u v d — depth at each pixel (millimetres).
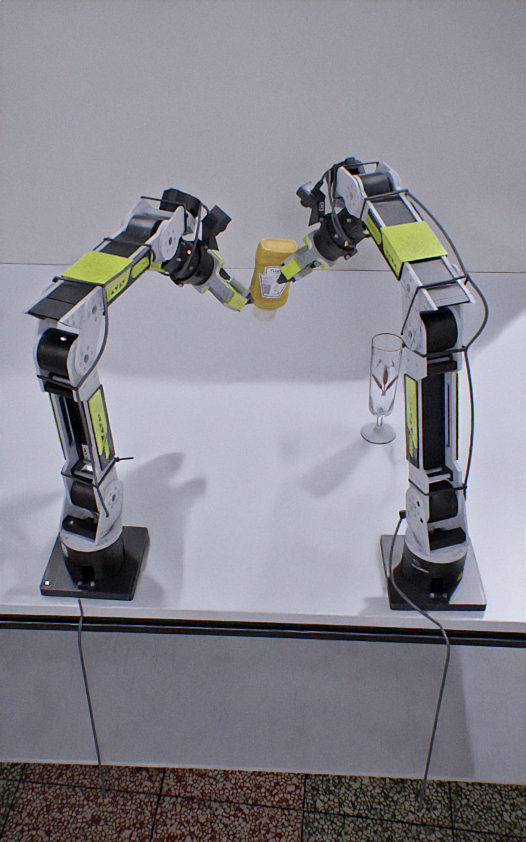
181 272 1413
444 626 1370
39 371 1208
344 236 1425
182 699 1836
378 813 1901
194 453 1661
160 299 2090
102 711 1817
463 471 1618
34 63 1937
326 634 1410
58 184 2096
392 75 1915
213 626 1418
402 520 1523
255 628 1415
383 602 1385
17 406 1775
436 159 2018
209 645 1939
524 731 1779
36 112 1999
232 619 1385
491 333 1968
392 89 1932
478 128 1973
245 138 2010
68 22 1885
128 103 1977
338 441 1686
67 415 1312
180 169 2060
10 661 1913
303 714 1808
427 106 1950
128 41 1900
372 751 1745
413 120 1969
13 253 2209
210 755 1740
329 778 1960
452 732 1777
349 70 1913
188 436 1700
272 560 1453
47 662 1909
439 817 1895
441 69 1904
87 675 1883
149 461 1644
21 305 2072
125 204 2117
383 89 1933
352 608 1376
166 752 1746
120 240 1289
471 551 1446
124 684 1865
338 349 1924
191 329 1989
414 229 1283
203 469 1626
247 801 1921
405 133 1987
